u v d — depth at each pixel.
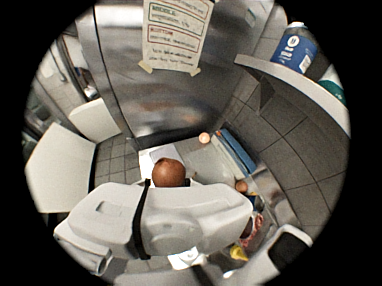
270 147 0.316
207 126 0.651
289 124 0.211
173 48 0.164
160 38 0.129
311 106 0.094
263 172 0.349
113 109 0.236
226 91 0.405
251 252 0.137
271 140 0.307
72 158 0.522
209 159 0.473
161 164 0.130
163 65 0.199
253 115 0.375
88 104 0.768
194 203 0.069
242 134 0.476
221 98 0.440
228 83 0.358
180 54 0.187
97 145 1.108
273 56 0.094
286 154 0.239
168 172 0.119
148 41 0.125
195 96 0.361
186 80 0.276
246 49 0.206
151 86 0.242
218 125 0.673
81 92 0.643
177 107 0.374
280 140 0.262
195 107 0.423
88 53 0.072
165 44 0.147
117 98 0.212
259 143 0.375
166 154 0.370
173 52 0.175
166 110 0.361
